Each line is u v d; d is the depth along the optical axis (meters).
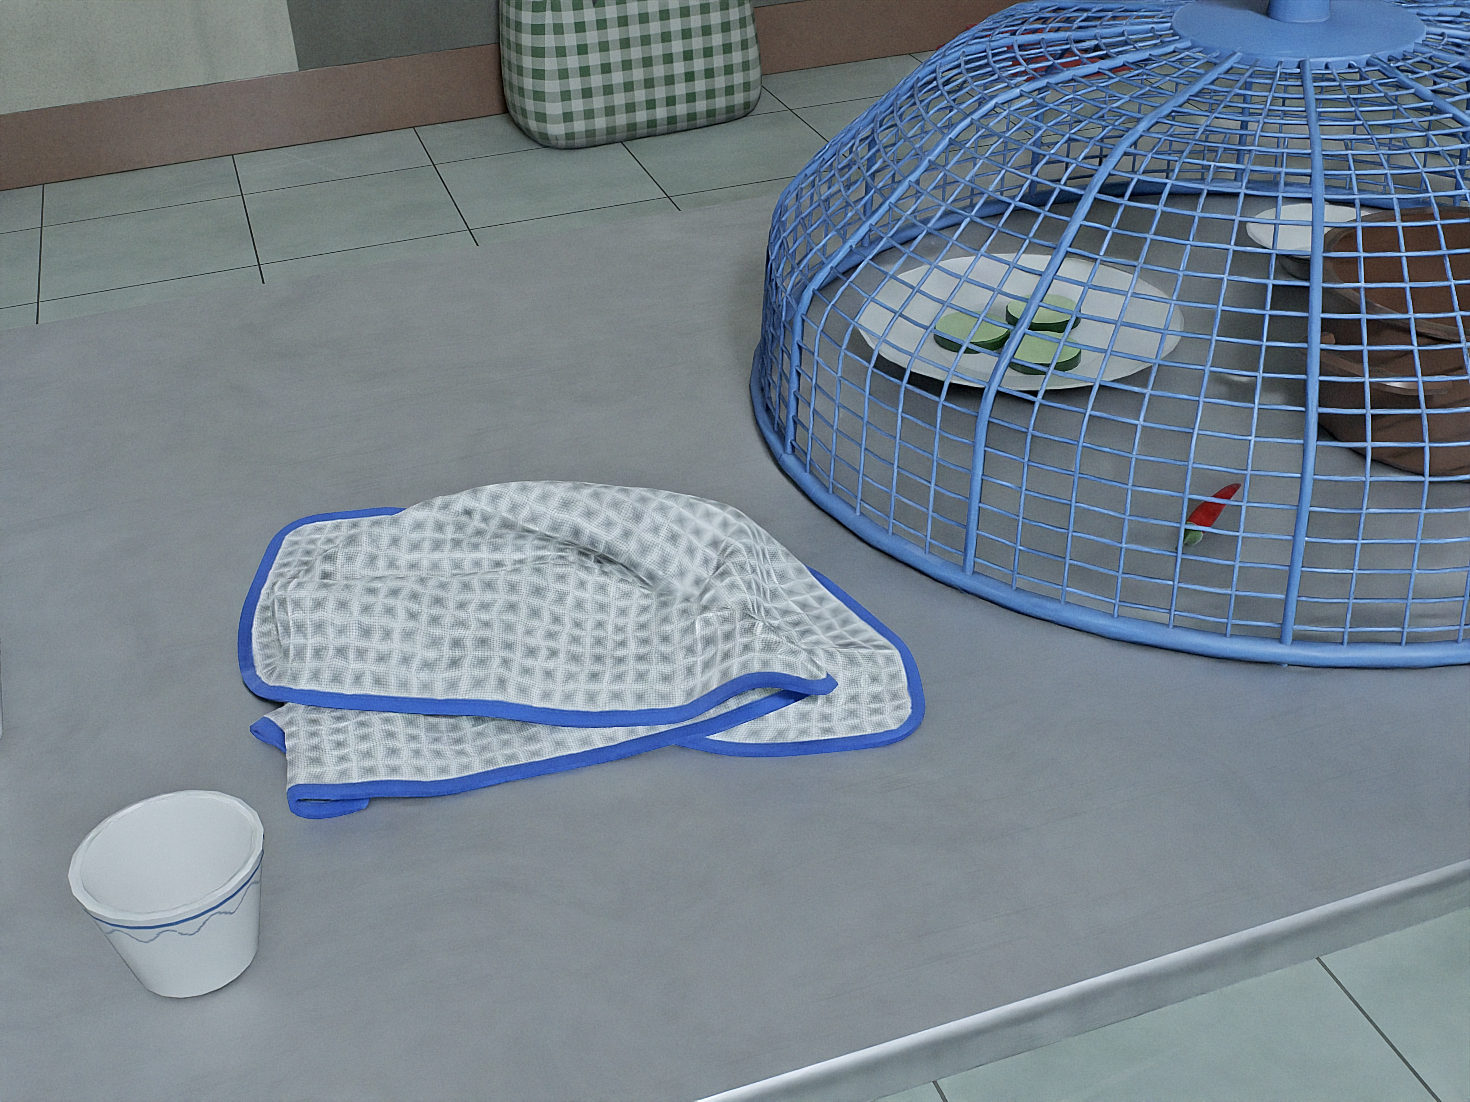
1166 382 0.866
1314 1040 1.167
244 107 2.793
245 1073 0.518
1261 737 0.628
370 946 0.561
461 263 1.041
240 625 0.717
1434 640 0.673
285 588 0.666
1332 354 0.742
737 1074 0.509
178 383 0.921
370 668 0.649
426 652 0.649
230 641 0.713
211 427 0.876
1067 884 0.569
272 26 2.744
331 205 2.604
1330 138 0.676
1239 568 0.722
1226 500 0.641
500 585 0.669
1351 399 0.783
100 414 0.895
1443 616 0.686
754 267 1.014
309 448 0.852
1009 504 0.774
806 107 2.883
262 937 0.567
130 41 2.688
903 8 3.063
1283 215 0.994
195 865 0.567
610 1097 0.504
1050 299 0.928
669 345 0.930
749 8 2.754
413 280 1.023
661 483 0.805
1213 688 0.654
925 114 0.775
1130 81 0.735
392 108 2.870
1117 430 0.827
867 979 0.538
